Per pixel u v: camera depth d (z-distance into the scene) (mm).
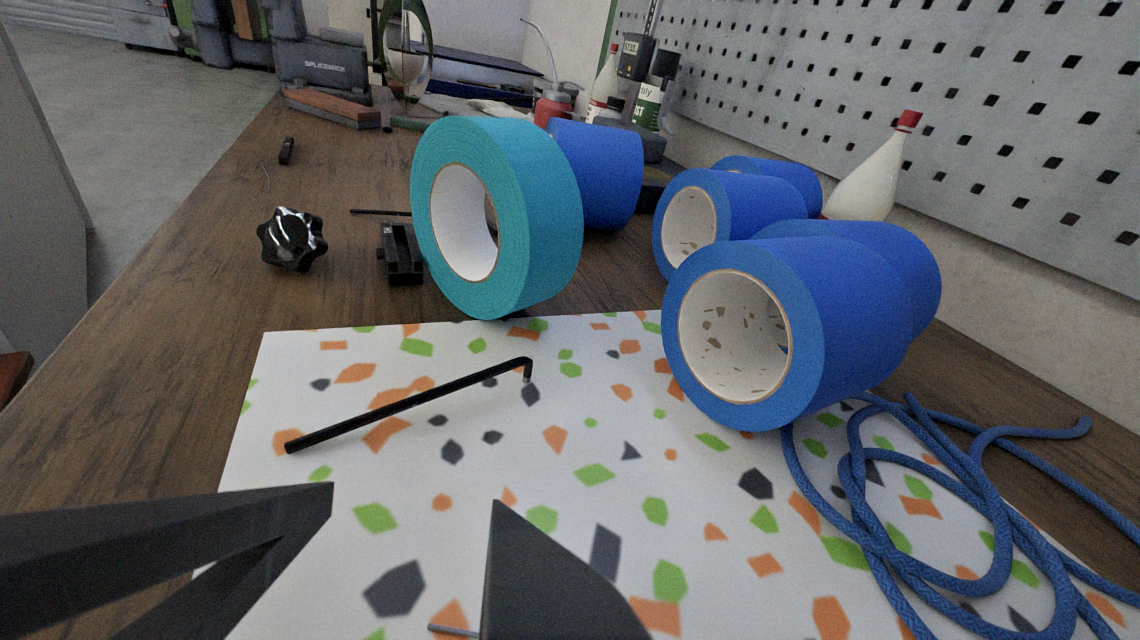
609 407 260
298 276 312
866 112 562
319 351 251
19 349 794
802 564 199
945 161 450
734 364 292
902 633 182
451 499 192
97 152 2314
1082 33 360
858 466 244
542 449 224
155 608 79
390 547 170
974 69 425
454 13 1640
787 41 614
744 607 178
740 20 689
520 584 60
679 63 830
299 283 305
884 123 502
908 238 310
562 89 770
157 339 237
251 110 3525
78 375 208
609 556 184
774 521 216
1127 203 343
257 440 197
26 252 984
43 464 172
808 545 208
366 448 205
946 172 450
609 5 1144
